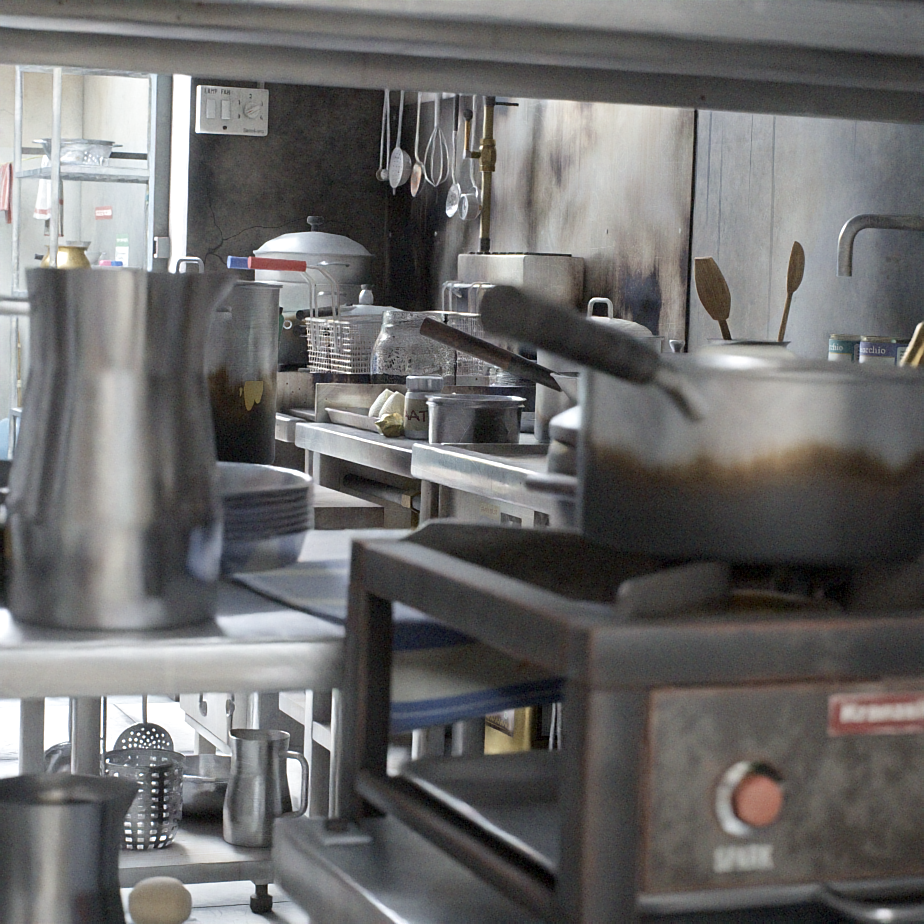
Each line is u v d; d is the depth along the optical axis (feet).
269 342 11.197
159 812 10.962
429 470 10.531
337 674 4.019
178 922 5.023
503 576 3.350
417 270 17.789
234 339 10.990
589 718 2.884
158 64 5.346
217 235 18.075
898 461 3.282
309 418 13.430
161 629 4.009
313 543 5.359
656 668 2.911
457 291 15.640
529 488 4.646
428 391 11.617
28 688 3.825
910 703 3.051
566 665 2.947
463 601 3.292
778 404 3.213
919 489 3.327
